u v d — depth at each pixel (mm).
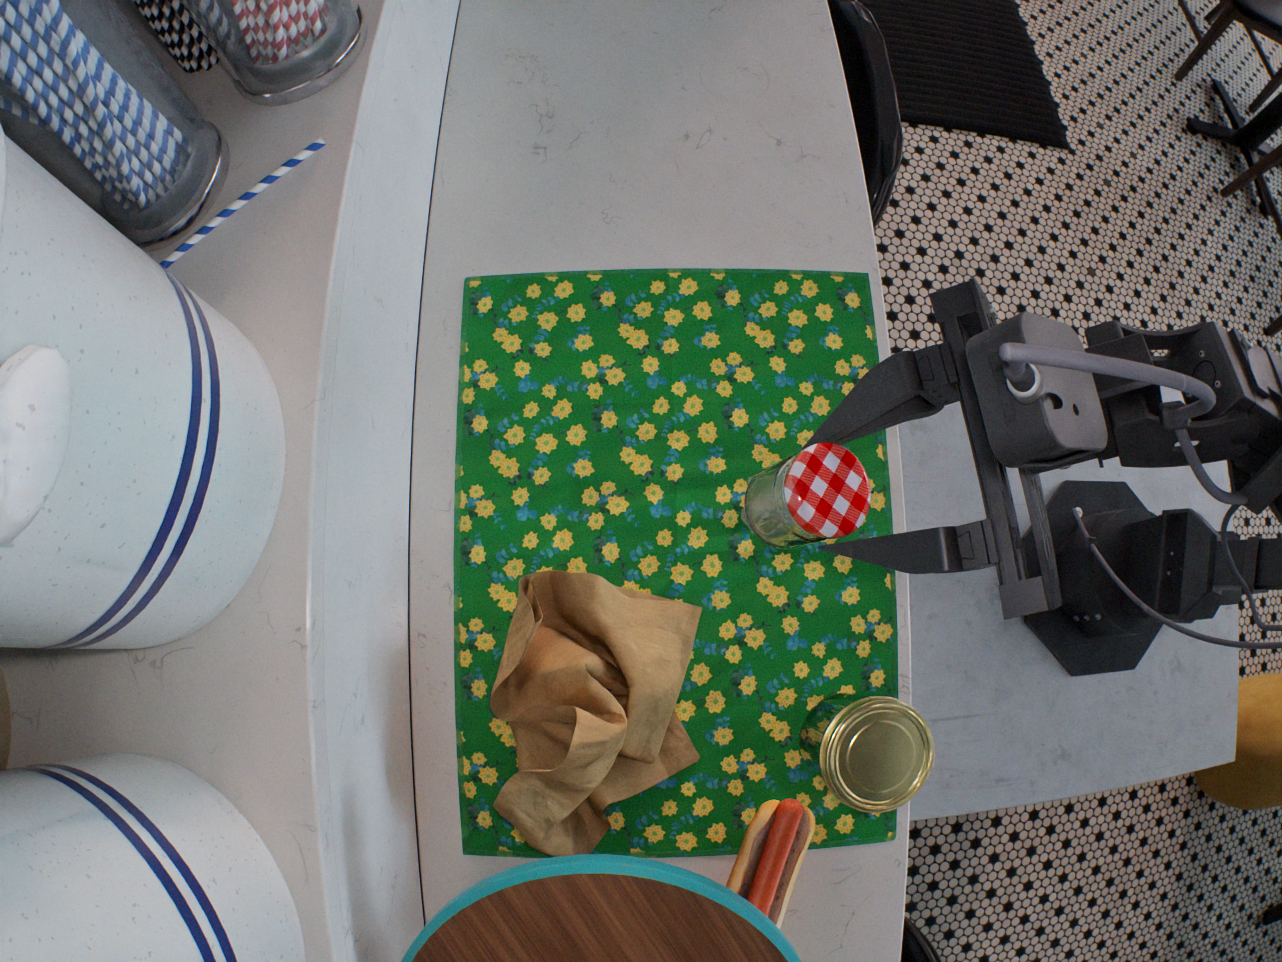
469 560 582
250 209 388
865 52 743
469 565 581
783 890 525
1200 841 1412
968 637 723
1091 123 1645
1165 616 579
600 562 581
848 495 367
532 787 496
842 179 622
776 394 597
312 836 345
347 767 430
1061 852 1422
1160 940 1382
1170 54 1698
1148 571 609
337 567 436
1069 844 1423
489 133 630
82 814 235
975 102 1638
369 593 491
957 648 721
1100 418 237
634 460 591
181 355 261
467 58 642
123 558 246
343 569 445
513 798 488
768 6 650
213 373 288
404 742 548
